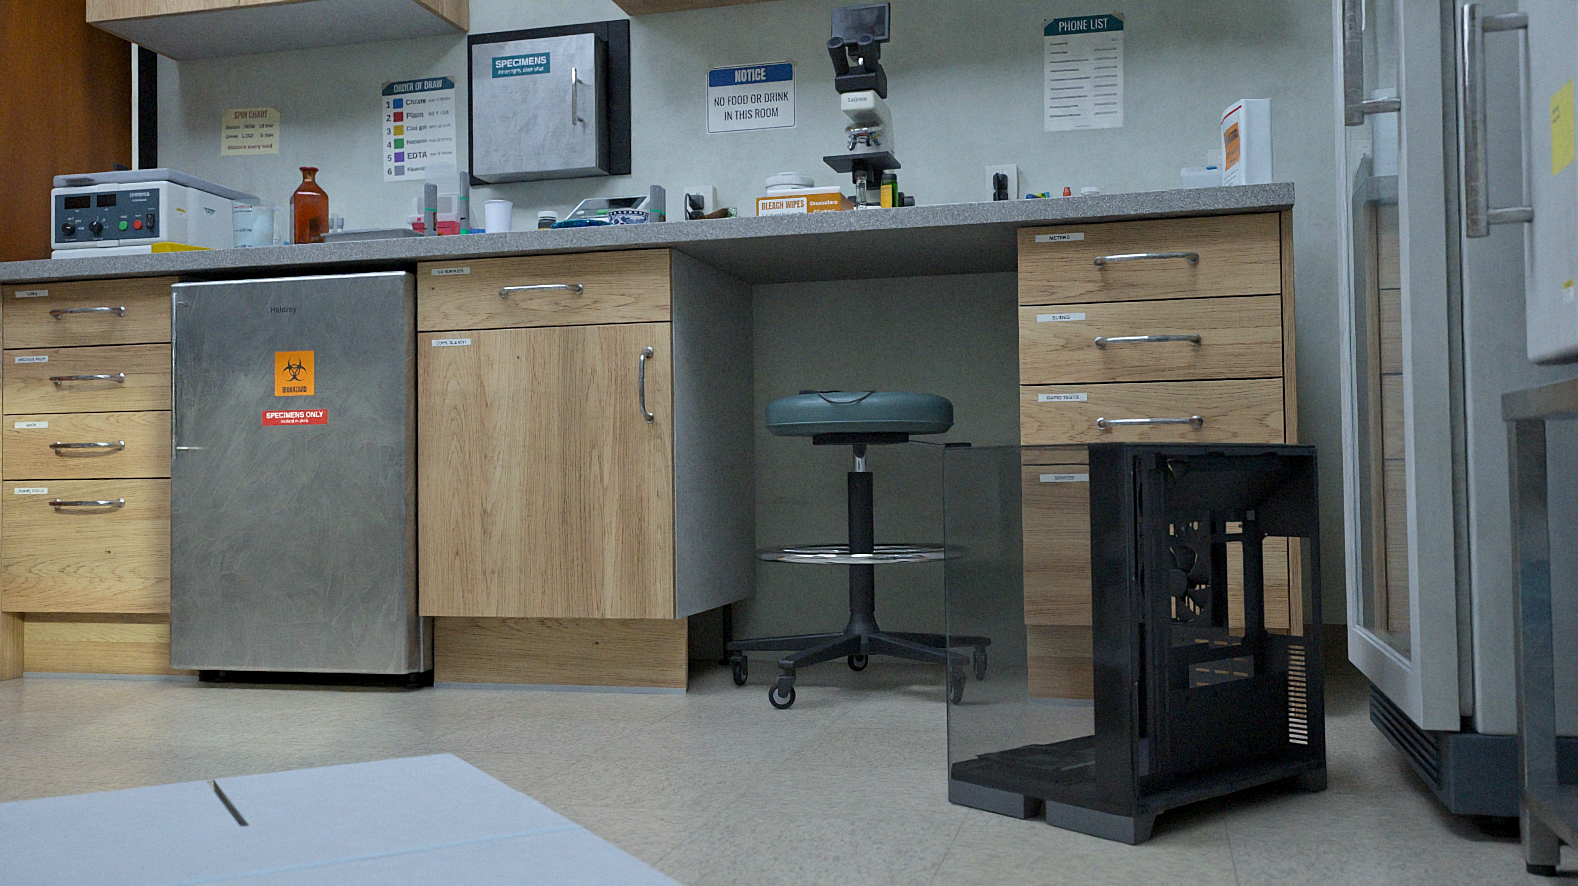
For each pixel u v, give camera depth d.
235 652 2.879
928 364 3.153
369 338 2.821
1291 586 2.397
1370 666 1.979
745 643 2.813
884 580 3.165
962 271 3.093
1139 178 3.046
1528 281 1.461
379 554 2.801
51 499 3.053
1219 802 1.789
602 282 2.738
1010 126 3.121
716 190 3.292
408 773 1.525
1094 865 1.507
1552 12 1.359
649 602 2.694
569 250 2.743
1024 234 2.530
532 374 2.771
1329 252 2.943
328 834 1.267
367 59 3.542
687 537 2.768
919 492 3.150
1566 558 1.572
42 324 3.071
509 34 3.429
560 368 2.756
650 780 1.959
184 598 2.914
